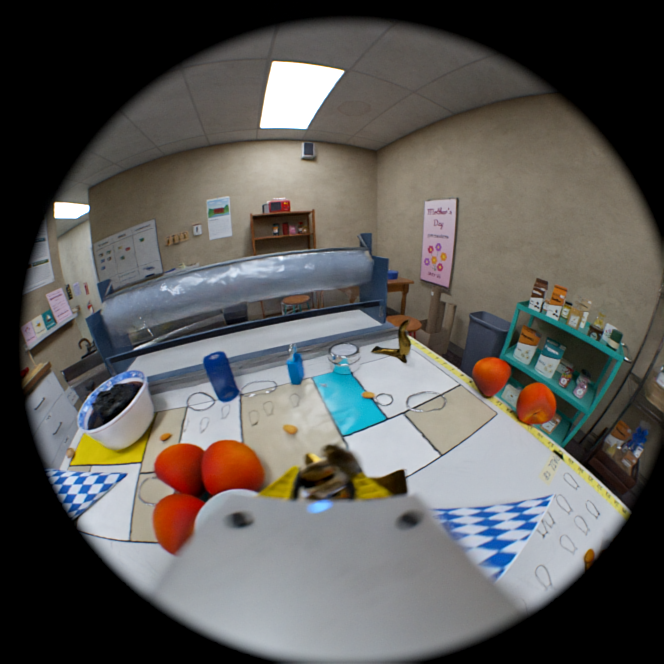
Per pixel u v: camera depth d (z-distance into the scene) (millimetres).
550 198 799
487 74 395
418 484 206
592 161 359
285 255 495
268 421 296
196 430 262
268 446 255
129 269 1635
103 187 901
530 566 76
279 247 2507
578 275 817
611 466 428
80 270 1680
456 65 418
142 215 1447
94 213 988
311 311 504
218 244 2136
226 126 1163
